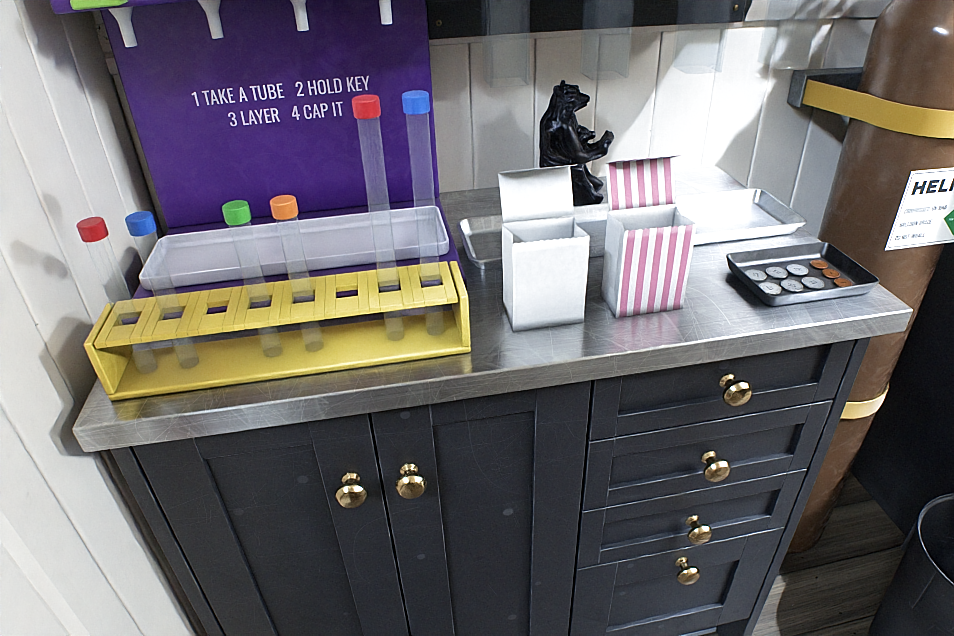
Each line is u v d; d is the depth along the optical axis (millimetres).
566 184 627
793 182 1059
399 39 756
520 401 671
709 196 868
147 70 721
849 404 1062
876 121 845
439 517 750
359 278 610
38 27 607
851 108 876
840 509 1401
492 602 883
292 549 746
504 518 785
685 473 797
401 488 666
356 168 834
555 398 678
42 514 519
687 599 982
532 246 592
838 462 1146
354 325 646
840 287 658
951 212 868
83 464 601
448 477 726
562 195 629
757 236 790
